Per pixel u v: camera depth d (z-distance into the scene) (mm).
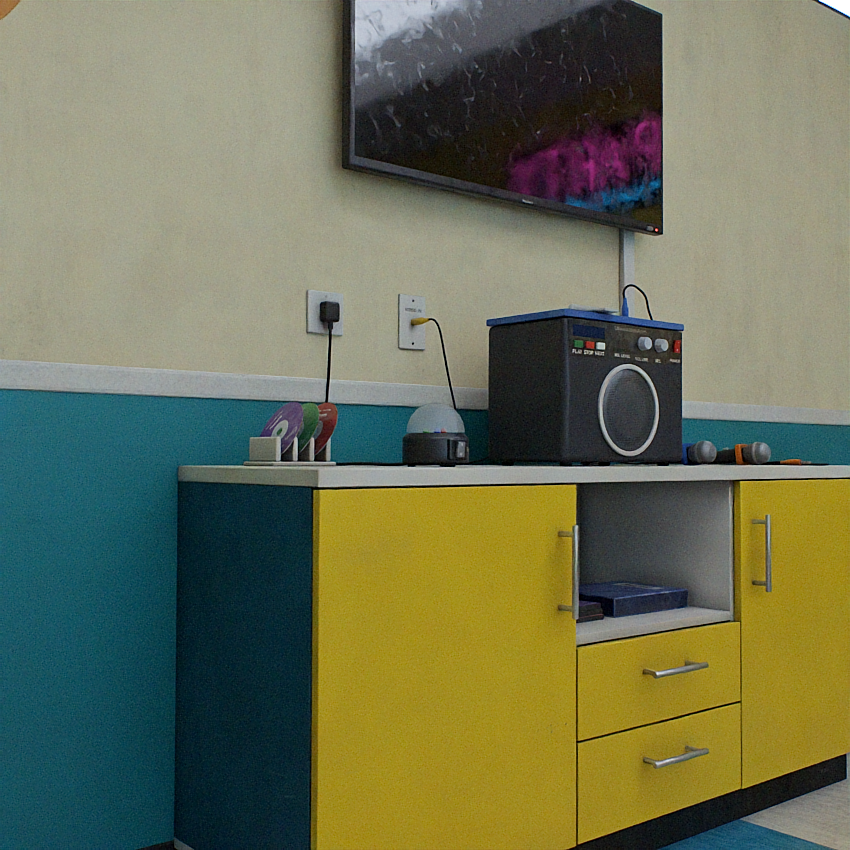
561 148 2393
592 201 2458
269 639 1602
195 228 1887
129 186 1809
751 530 2195
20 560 1678
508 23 2293
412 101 2115
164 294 1846
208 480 1764
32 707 1686
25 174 1696
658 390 2150
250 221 1960
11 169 1682
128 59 1812
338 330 2071
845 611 2430
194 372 1874
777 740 2241
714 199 2897
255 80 1973
